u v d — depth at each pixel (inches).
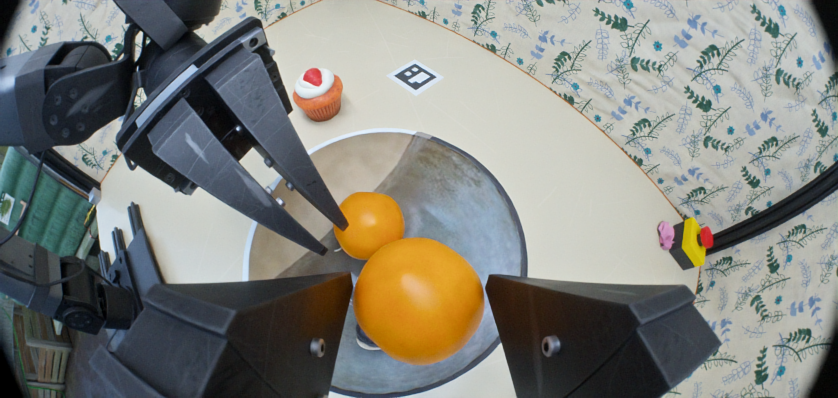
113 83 2.46
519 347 2.98
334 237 10.53
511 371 3.06
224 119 4.32
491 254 9.38
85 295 3.49
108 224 9.56
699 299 9.61
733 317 5.53
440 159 10.11
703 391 4.53
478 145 13.73
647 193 13.51
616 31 9.62
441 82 15.66
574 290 2.21
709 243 8.82
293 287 2.37
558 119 15.25
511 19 14.28
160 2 2.40
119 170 11.45
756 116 4.29
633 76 10.70
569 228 12.06
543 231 11.91
